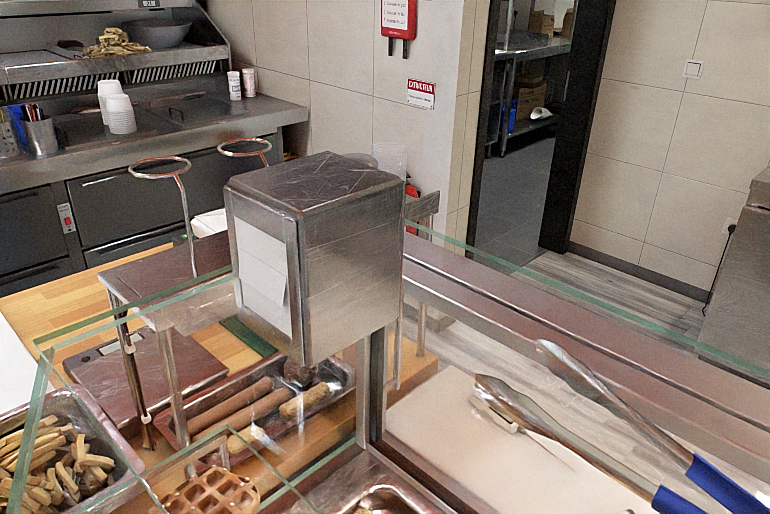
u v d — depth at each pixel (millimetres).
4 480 766
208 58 2858
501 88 4809
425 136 2404
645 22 2817
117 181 2320
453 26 2133
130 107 2331
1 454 854
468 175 2481
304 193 461
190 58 2792
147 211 2458
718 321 2385
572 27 5345
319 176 496
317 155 545
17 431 901
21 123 2088
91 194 2264
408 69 2351
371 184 482
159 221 2514
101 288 1350
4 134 2018
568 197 3339
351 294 501
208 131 2516
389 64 2415
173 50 2722
